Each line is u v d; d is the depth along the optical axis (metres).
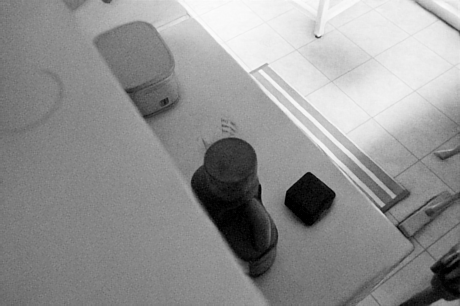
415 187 1.706
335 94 2.025
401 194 1.685
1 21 0.226
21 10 0.231
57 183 0.163
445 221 1.612
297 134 0.708
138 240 0.147
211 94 0.774
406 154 1.800
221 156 0.401
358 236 0.596
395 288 1.479
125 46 0.721
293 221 0.616
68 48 0.210
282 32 2.312
